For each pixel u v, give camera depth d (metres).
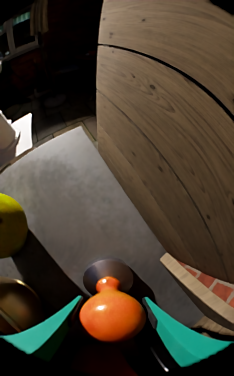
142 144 0.200
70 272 0.085
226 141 0.070
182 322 0.060
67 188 0.118
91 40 0.965
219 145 0.080
